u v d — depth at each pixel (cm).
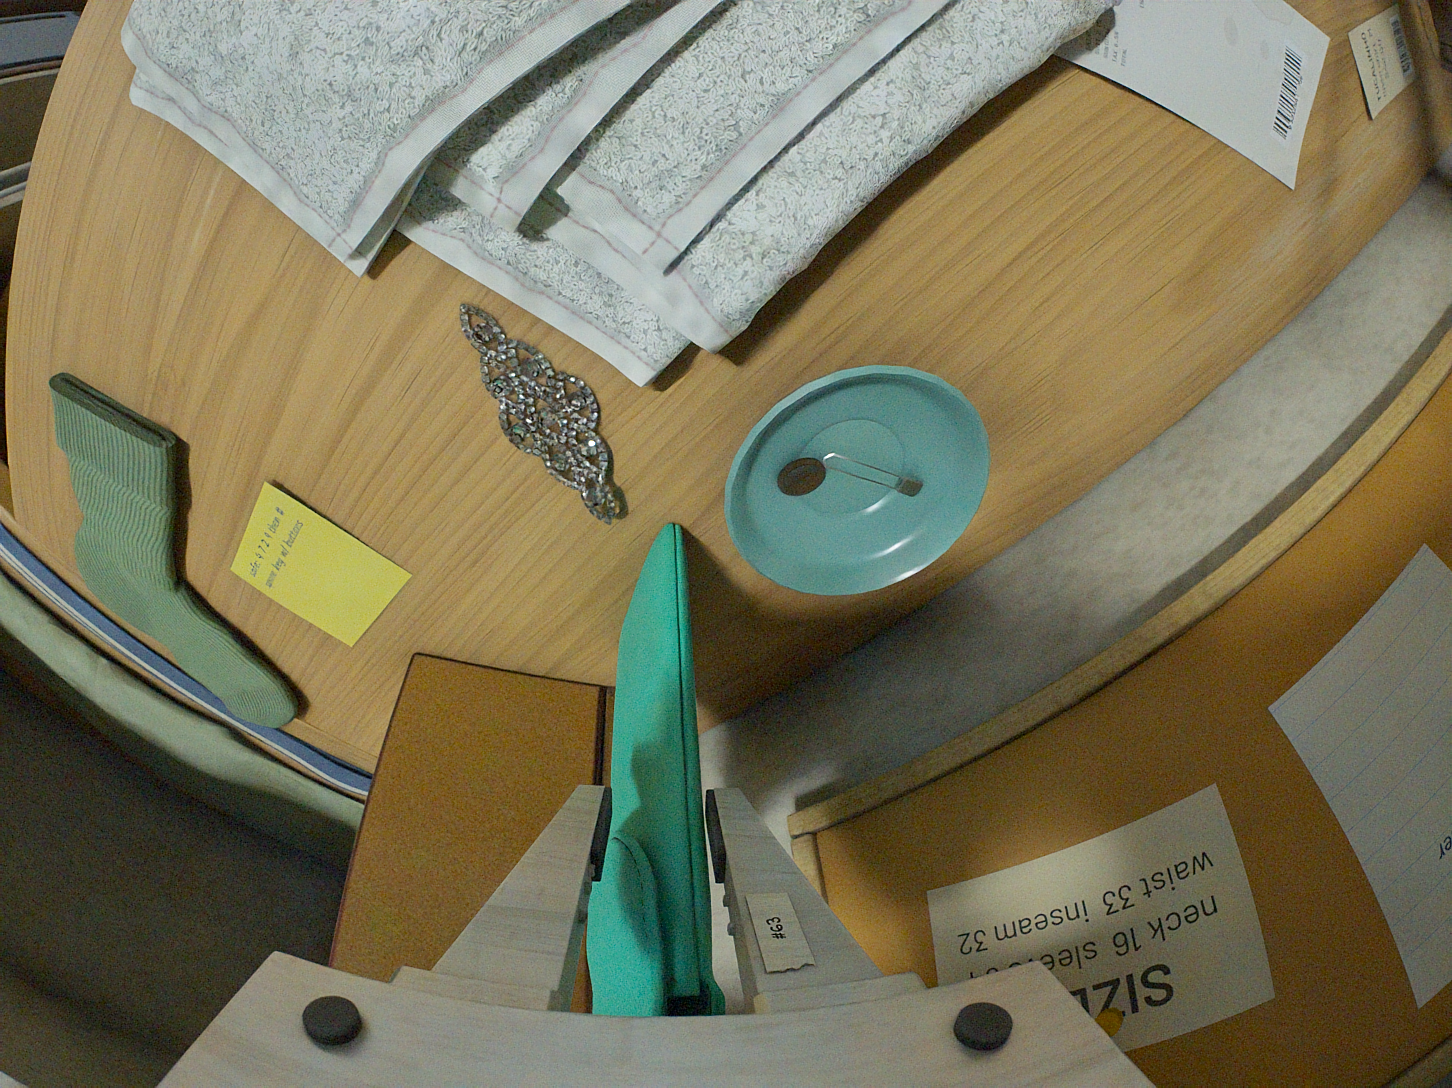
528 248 13.7
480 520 20.7
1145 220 13.7
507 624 24.6
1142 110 11.1
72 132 7.6
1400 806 6.0
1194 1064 6.8
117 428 14.5
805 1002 5.8
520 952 6.8
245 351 15.0
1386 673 8.1
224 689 26.3
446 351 16.2
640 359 15.8
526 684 26.4
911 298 16.0
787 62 10.0
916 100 10.5
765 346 17.0
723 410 18.4
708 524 21.5
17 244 9.1
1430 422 8.4
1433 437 8.2
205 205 11.5
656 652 16.9
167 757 34.0
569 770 23.6
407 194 11.4
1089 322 16.4
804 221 12.4
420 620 24.2
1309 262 13.4
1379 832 6.3
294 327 14.9
